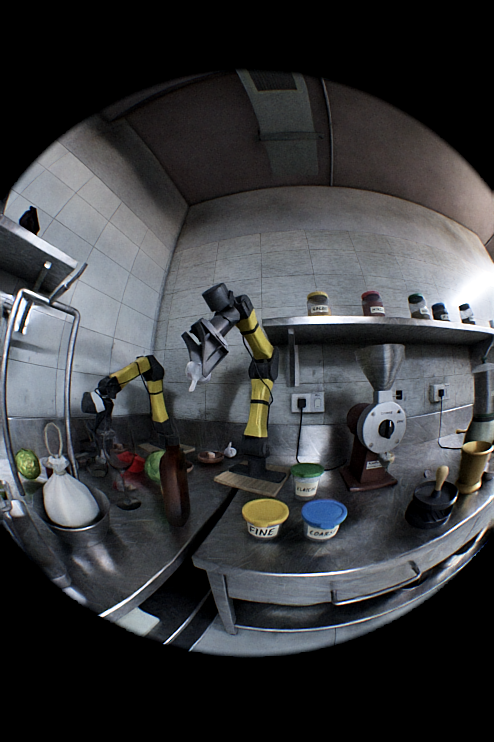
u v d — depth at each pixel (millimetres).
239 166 909
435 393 628
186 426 928
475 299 591
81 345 584
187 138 550
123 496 328
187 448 823
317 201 1012
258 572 159
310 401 793
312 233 973
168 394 1017
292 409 807
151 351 1074
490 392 228
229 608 145
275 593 147
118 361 810
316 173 701
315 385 843
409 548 108
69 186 230
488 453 116
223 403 932
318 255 940
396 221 838
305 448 778
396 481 363
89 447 460
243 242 1074
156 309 1108
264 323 642
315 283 918
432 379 680
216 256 1102
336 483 473
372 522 238
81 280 537
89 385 624
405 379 730
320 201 1006
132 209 711
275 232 1034
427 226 756
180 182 1010
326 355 852
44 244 191
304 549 210
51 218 248
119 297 790
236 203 1179
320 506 288
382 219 869
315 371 853
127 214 690
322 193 1018
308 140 445
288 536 258
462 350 624
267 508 301
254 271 1014
